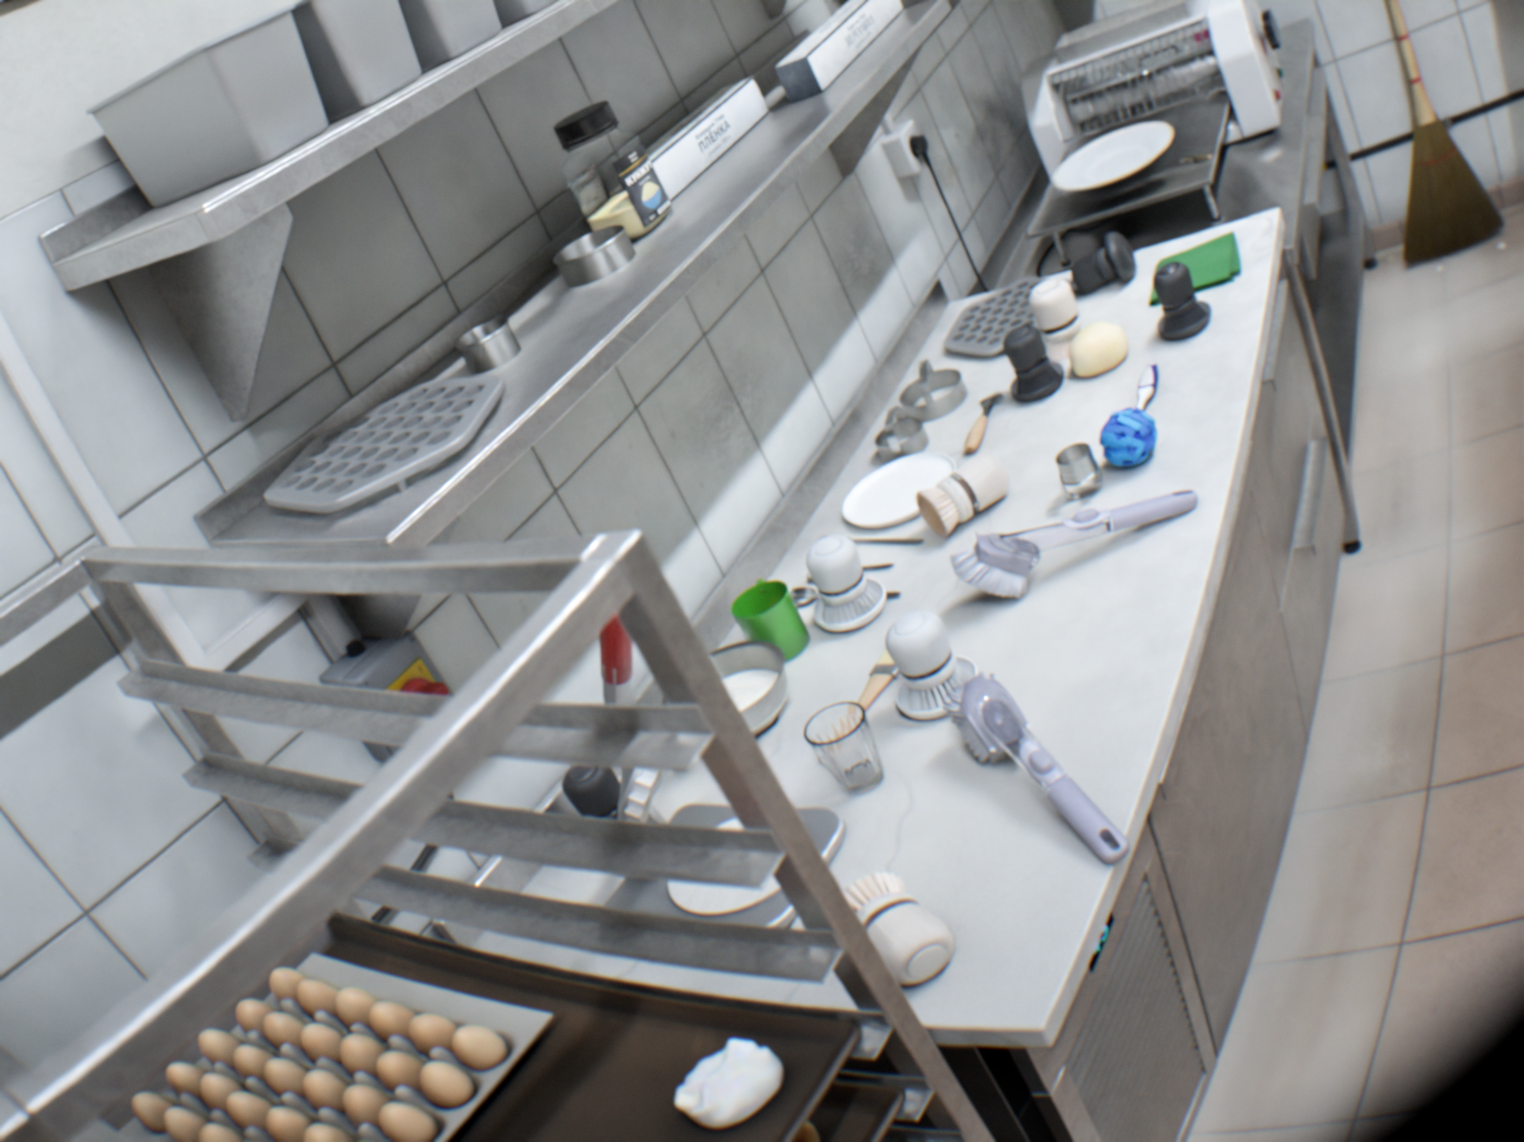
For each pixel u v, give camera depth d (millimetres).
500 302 1573
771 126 1859
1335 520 1921
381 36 1242
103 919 924
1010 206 2807
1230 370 1596
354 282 1434
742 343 1912
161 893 978
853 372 2111
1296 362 1895
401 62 1254
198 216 1004
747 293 1962
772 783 647
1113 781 986
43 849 920
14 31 1226
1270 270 1791
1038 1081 745
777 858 633
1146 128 2535
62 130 1231
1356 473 2277
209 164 1144
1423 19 2852
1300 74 2687
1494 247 2677
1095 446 1622
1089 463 1497
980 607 1408
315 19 1200
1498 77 2751
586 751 666
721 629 1630
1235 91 2493
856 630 1498
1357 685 1697
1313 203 2325
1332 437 2027
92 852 952
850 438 2000
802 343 2027
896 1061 657
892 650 1255
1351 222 2954
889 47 1980
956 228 2430
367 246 1466
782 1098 613
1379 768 1474
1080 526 1370
